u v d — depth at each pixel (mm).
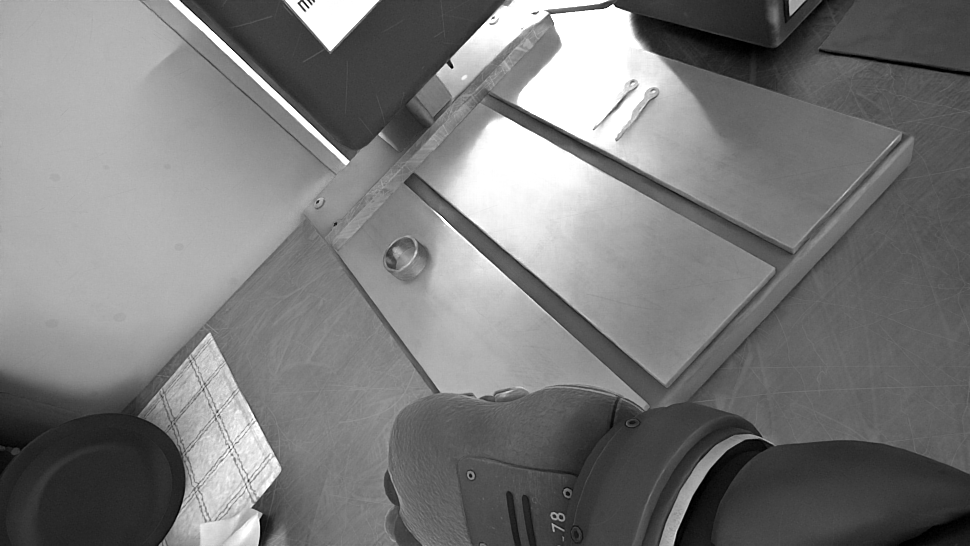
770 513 101
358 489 469
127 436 537
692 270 372
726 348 358
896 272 347
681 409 135
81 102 533
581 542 126
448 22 251
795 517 98
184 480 566
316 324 601
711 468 122
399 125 605
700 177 405
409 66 252
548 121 515
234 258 706
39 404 559
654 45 551
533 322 415
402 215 555
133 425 545
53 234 578
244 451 556
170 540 547
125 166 583
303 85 230
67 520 490
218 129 616
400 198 570
